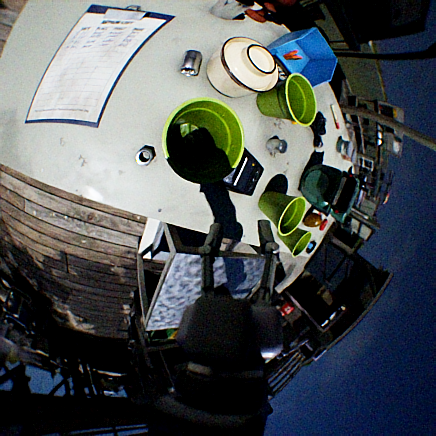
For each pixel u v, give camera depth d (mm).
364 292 2227
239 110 267
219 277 587
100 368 2838
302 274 4596
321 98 334
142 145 226
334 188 360
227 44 123
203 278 97
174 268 450
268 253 104
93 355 1948
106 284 1257
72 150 164
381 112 992
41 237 696
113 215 1017
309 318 3298
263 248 115
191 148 265
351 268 2830
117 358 2432
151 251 1025
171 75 179
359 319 1874
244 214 421
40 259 728
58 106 96
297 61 225
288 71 201
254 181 336
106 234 1050
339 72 1127
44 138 111
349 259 2951
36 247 673
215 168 222
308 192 430
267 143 334
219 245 137
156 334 1927
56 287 923
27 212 528
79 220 882
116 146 205
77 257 982
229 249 1845
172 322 631
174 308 568
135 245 1228
